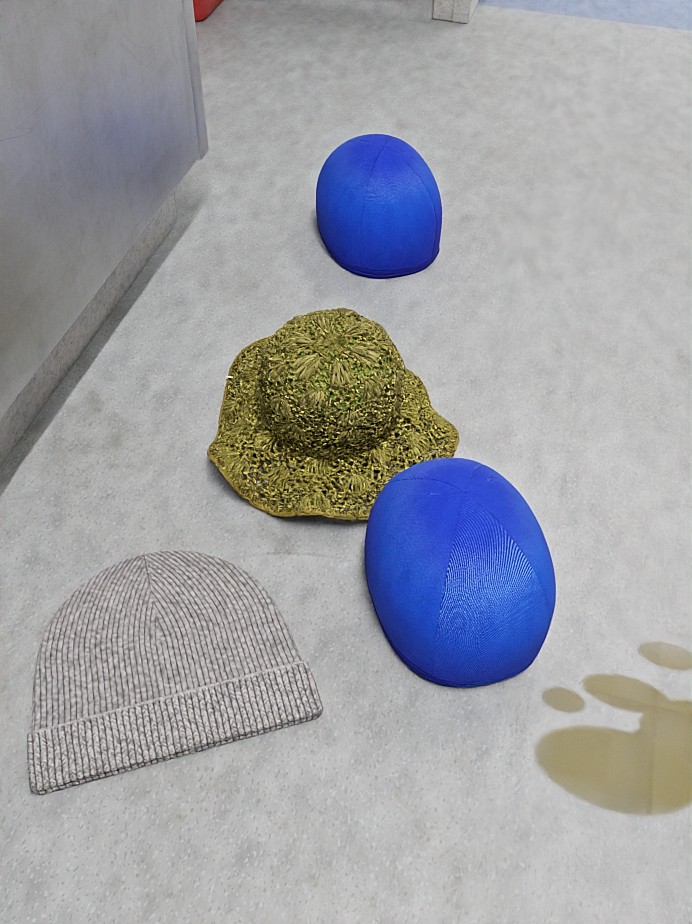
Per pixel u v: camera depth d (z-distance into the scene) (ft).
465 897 2.064
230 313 3.455
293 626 2.535
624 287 3.599
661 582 2.653
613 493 2.879
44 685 2.380
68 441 2.996
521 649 2.298
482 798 2.217
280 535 2.748
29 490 2.853
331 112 4.525
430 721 2.350
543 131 4.427
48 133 2.497
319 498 2.713
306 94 4.649
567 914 2.043
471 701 2.390
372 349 2.697
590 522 2.799
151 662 2.429
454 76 4.808
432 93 4.676
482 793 2.226
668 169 4.206
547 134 4.408
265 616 2.533
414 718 2.355
